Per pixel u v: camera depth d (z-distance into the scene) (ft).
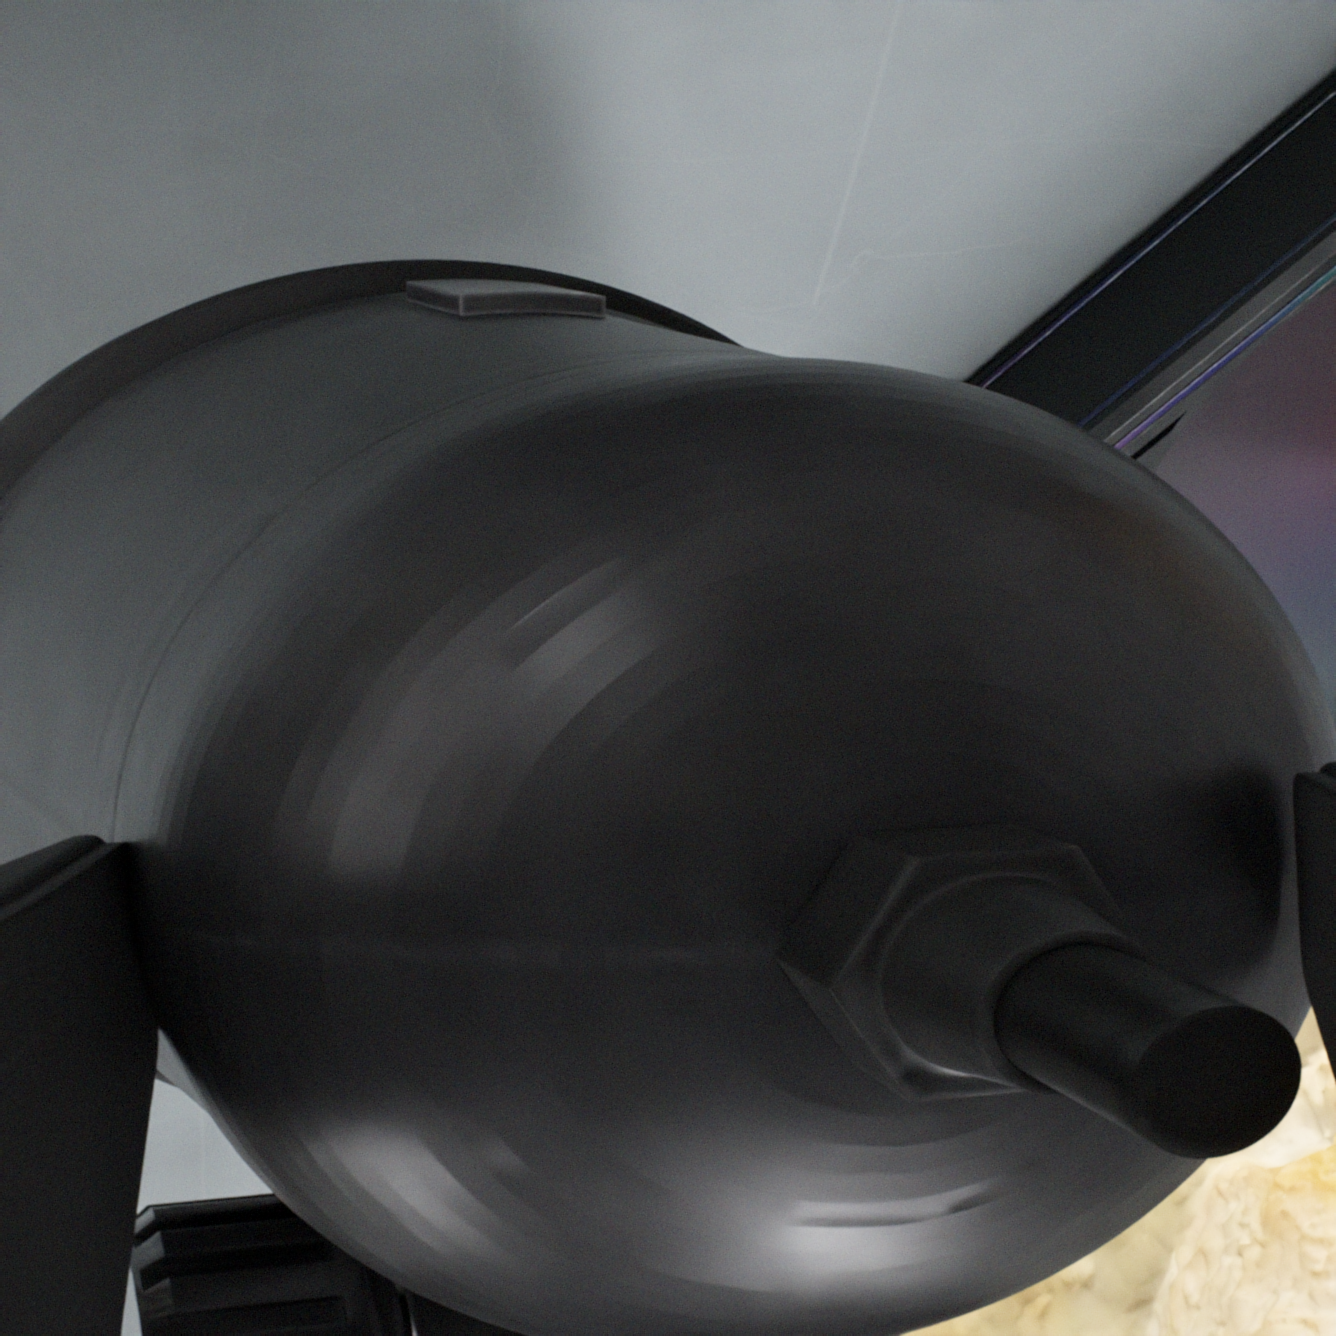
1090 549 0.311
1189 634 0.316
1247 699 0.321
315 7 0.704
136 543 0.385
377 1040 0.290
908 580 0.297
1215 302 0.816
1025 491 0.311
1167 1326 1.111
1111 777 0.303
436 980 0.287
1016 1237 0.320
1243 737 0.318
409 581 0.294
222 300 0.513
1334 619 0.972
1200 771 0.312
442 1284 0.314
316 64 0.718
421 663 0.289
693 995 0.287
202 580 0.343
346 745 0.289
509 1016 0.287
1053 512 0.311
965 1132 0.304
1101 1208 0.327
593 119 0.761
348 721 0.289
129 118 0.713
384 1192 0.301
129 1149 0.309
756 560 0.293
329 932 0.289
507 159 0.763
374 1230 0.308
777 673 0.289
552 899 0.285
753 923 0.287
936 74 0.786
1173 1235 1.118
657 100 0.763
